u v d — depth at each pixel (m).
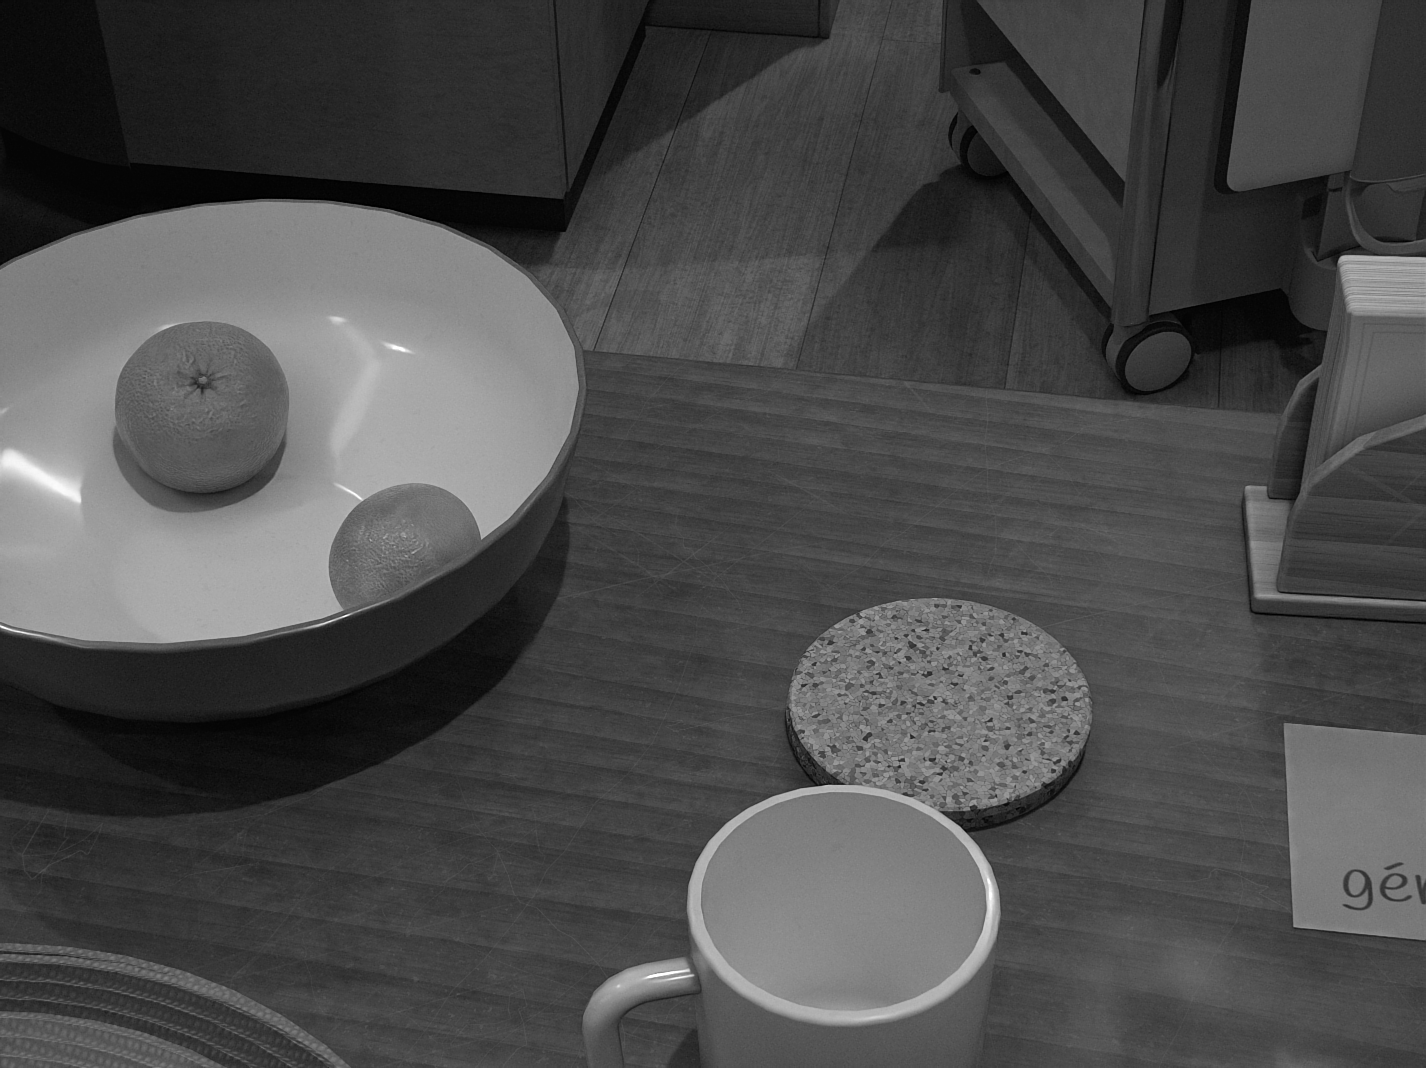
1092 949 0.731
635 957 0.732
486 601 0.784
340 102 2.256
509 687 0.823
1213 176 2.032
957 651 0.814
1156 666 0.824
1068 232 2.175
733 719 0.809
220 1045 0.702
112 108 2.130
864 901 0.682
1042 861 0.758
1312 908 0.741
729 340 2.245
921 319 2.264
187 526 0.878
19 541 0.852
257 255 0.919
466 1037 0.711
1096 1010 0.714
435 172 2.288
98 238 0.899
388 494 0.795
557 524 0.888
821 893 0.681
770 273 2.327
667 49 2.661
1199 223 2.060
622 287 2.314
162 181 2.438
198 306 0.922
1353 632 0.835
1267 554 0.853
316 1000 0.722
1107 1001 0.716
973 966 0.610
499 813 0.778
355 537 0.781
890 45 2.658
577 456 0.918
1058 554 0.869
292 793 0.787
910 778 0.770
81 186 2.077
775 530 0.882
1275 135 1.892
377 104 2.250
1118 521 0.882
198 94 2.279
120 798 0.787
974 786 0.767
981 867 0.635
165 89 2.282
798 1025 0.601
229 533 0.875
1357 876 0.750
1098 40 2.024
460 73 2.212
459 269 0.895
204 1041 0.701
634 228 2.391
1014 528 0.881
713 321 2.268
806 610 0.849
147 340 0.878
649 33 2.689
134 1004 0.713
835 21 2.701
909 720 0.790
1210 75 1.965
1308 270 2.061
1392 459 0.795
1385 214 2.040
